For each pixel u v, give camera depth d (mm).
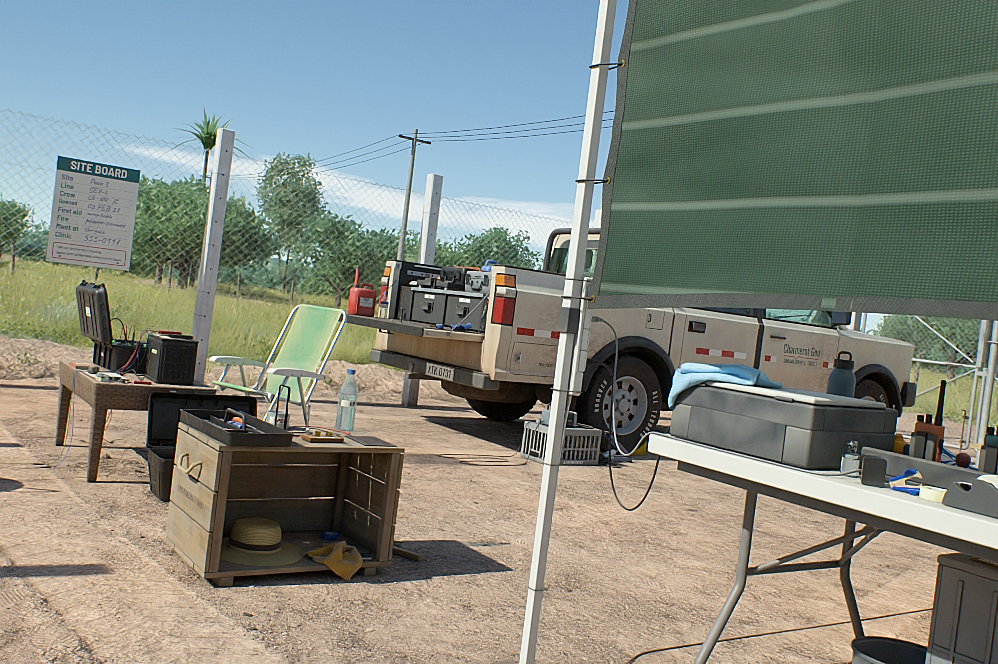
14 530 3307
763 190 1900
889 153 1686
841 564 2366
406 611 2959
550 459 2334
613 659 2759
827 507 1849
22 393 6557
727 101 2002
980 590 1914
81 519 3549
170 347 4362
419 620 2890
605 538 4307
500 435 7437
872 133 1727
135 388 4217
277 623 2716
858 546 2236
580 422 6985
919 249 1613
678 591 3572
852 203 1743
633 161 2231
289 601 2918
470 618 2968
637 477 6188
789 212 1845
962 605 1941
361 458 3556
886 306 1640
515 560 3731
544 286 6572
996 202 1507
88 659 2310
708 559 4147
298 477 3553
